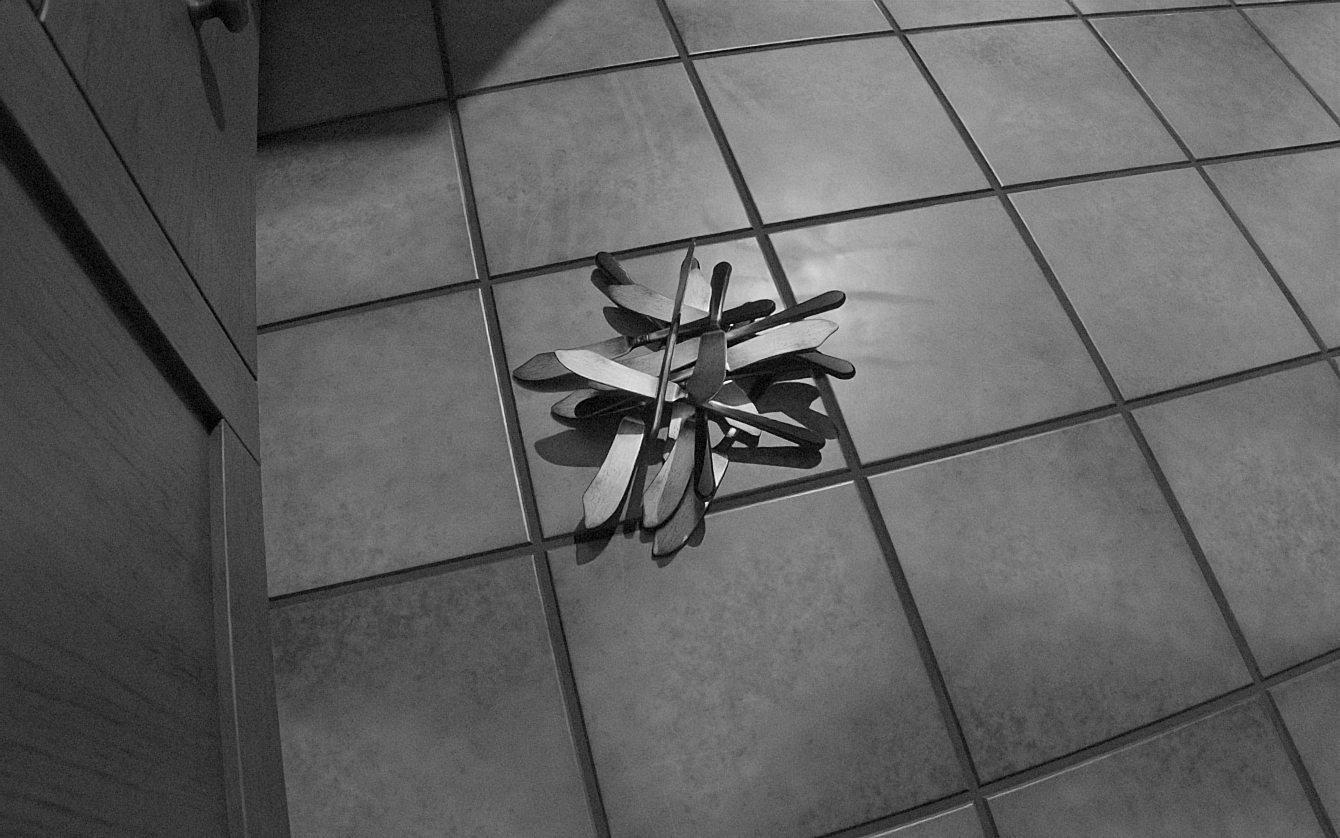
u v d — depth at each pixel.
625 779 0.475
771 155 0.700
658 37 0.771
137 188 0.370
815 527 0.548
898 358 0.608
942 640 0.513
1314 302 0.642
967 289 0.638
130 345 0.352
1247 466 0.570
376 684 0.498
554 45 0.765
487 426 0.580
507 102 0.728
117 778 0.265
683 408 0.583
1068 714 0.491
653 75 0.746
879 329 0.620
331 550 0.537
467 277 0.638
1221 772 0.472
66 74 0.308
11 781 0.210
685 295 0.611
